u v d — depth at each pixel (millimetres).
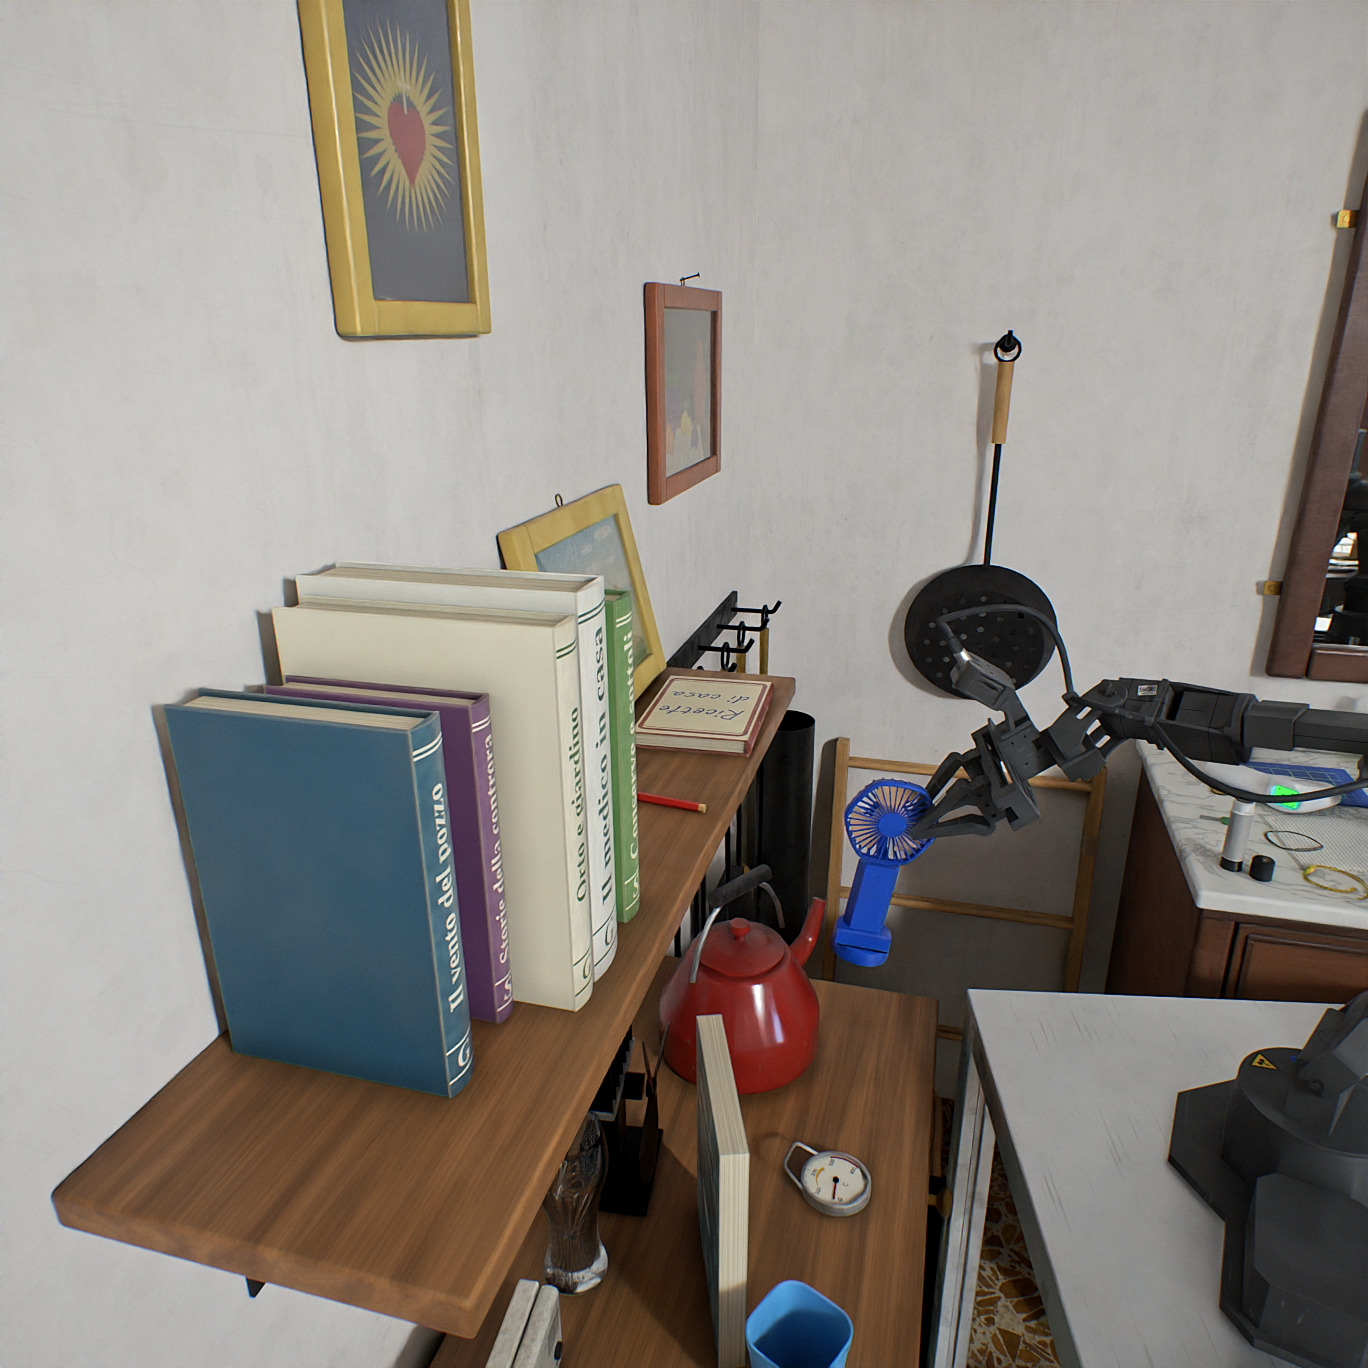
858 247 1542
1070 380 1526
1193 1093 933
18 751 392
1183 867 1281
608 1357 763
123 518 432
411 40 592
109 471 422
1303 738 751
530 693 473
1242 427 1485
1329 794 705
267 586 526
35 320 383
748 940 1047
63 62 385
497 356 757
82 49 393
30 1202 415
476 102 694
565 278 868
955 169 1472
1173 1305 741
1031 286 1497
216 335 475
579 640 487
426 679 487
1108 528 1582
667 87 1091
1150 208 1424
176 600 465
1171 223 1423
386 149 577
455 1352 767
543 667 467
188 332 458
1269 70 1336
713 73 1262
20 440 381
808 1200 894
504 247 753
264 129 495
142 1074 470
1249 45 1332
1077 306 1490
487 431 752
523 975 534
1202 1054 996
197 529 474
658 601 1226
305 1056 490
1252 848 1295
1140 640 1626
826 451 1659
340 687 497
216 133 464
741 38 1382
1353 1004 813
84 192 399
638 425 1094
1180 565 1572
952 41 1420
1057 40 1387
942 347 1558
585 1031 517
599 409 975
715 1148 704
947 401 1583
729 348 1469
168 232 442
